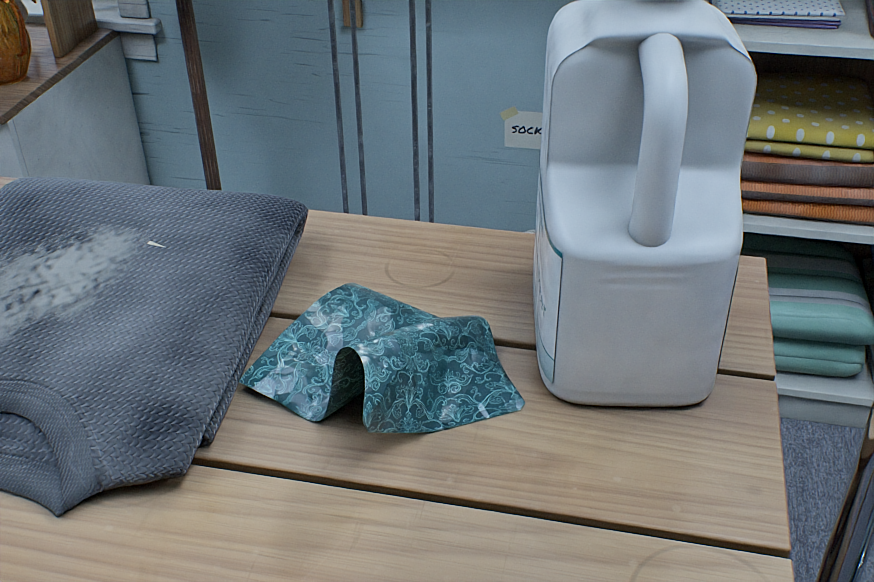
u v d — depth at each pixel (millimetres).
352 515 578
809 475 1941
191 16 1991
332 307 713
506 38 2147
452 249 806
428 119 2030
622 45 569
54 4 2116
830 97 1866
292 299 752
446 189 2394
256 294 697
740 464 609
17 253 725
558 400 657
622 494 590
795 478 1934
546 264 619
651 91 537
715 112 589
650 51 550
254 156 2456
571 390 642
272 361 671
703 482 597
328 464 612
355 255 800
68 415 616
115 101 2342
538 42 2137
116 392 624
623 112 591
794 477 1937
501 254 799
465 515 578
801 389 2008
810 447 2002
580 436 630
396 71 2245
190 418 606
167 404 615
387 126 2330
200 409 612
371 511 581
